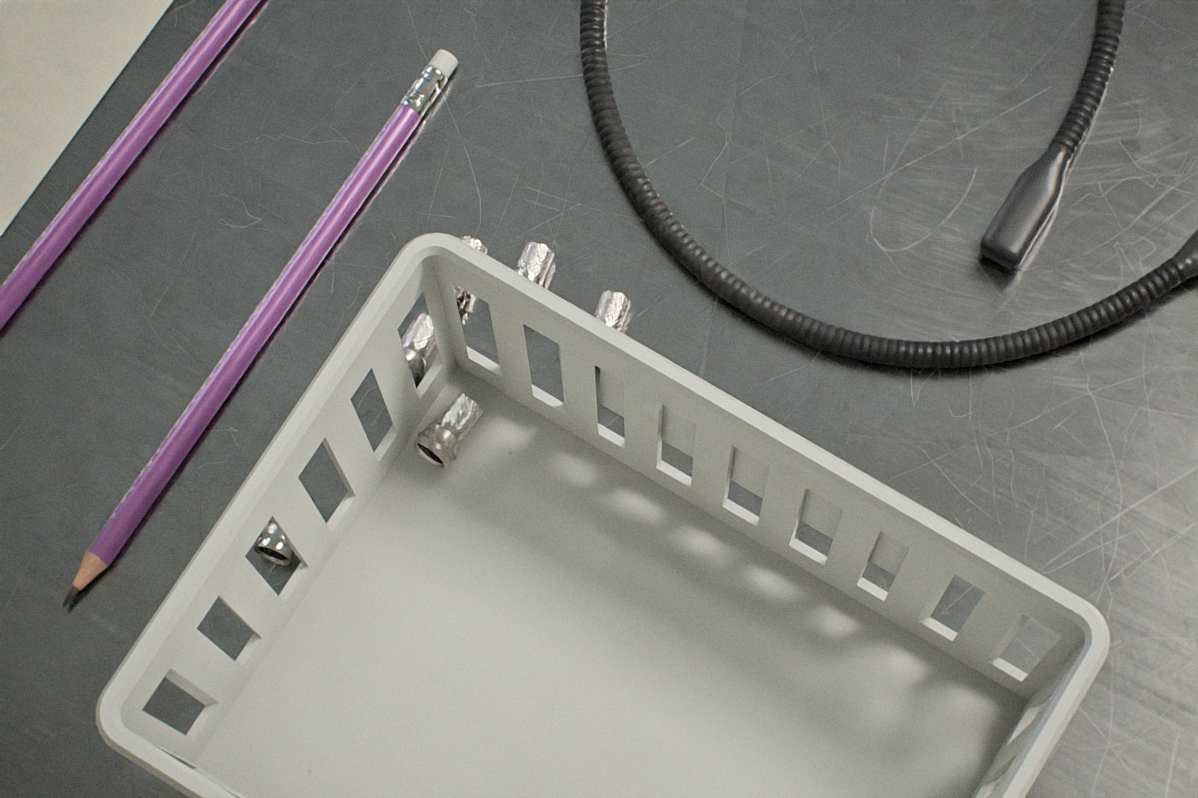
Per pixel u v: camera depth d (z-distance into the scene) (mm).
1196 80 898
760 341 878
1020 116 896
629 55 906
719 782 836
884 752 837
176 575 863
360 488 854
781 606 850
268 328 879
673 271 885
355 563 858
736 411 796
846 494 795
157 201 897
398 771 840
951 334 877
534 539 859
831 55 904
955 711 840
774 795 835
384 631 852
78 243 894
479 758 840
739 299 874
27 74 910
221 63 910
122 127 905
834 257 885
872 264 884
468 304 885
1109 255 882
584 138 899
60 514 870
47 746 850
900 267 883
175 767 773
